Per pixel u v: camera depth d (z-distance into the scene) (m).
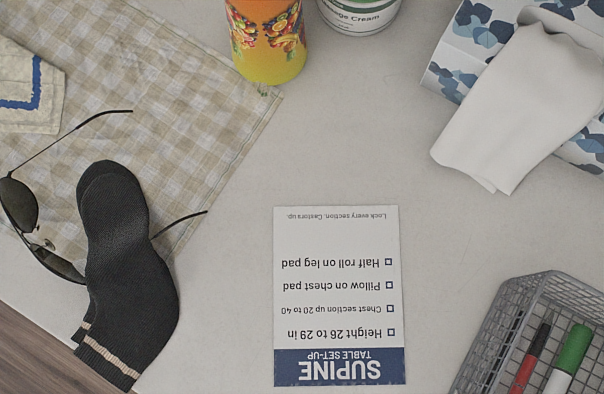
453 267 0.494
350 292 0.487
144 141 0.511
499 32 0.443
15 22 0.531
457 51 0.442
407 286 0.490
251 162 0.509
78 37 0.529
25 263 0.490
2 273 0.488
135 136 0.512
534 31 0.432
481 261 0.495
